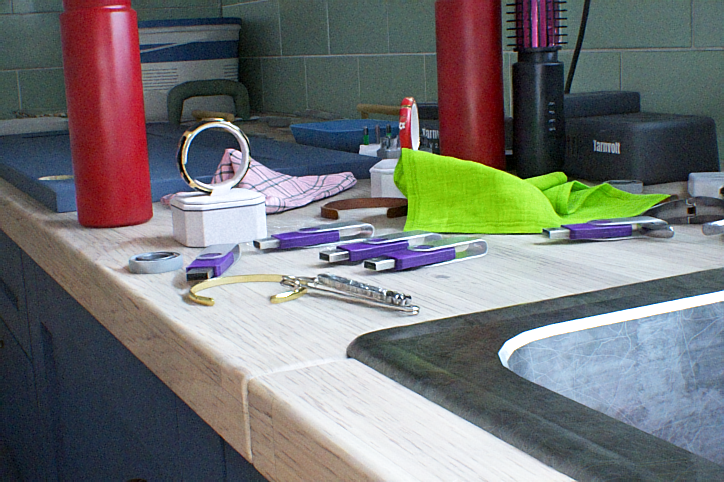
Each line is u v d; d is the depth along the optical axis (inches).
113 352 27.66
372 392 15.01
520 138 34.04
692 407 19.09
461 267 22.84
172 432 23.17
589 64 44.27
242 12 79.74
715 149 34.31
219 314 19.80
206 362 17.70
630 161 33.14
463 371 15.45
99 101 29.39
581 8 44.26
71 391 36.41
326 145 47.07
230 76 75.03
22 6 77.12
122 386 27.19
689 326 18.91
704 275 20.39
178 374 19.40
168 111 67.85
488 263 23.11
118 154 29.76
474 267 22.78
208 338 18.20
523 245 24.88
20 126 61.70
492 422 13.30
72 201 33.56
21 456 52.15
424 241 25.29
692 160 33.88
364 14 61.97
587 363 17.95
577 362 17.85
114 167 29.77
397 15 58.44
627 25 41.85
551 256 23.51
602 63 43.51
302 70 71.03
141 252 26.27
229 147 44.97
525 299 19.83
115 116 29.57
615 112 37.01
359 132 46.17
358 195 34.18
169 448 23.59
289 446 14.63
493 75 34.00
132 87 29.83
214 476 20.66
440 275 22.17
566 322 17.82
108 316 24.27
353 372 15.96
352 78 64.44
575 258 23.19
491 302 19.73
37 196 36.34
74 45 29.23
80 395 34.91
